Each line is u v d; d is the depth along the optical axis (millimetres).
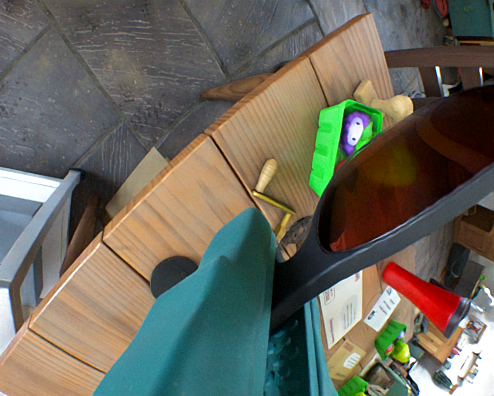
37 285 566
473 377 2849
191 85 884
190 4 771
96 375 250
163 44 783
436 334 3496
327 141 266
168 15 752
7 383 188
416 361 3308
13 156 642
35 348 201
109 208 760
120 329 248
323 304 418
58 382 225
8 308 226
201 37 836
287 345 51
